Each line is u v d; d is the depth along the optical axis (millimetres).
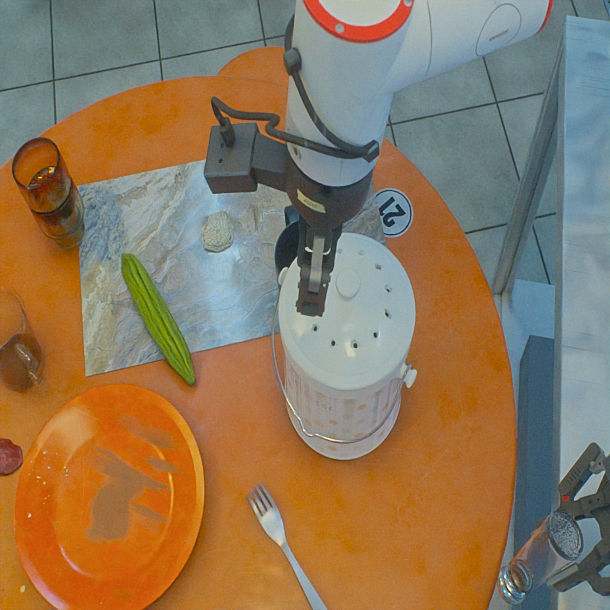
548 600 1563
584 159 1280
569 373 1147
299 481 1130
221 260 1259
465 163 2244
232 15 2448
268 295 1235
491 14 595
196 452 1120
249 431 1157
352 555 1092
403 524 1106
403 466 1136
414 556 1090
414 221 1283
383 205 1294
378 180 1312
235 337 1210
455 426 1157
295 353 988
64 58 2393
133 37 2420
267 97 1375
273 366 1194
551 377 1733
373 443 1123
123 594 1060
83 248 1269
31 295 1241
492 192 2208
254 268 1253
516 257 1823
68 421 1144
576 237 1228
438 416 1163
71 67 2380
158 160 1330
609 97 1324
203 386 1183
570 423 1119
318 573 1083
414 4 572
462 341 1206
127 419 1153
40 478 1118
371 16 550
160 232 1278
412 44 578
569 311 1182
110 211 1293
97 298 1236
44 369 1195
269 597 1072
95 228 1282
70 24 2441
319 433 1089
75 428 1145
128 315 1225
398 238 1272
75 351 1206
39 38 2422
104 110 1368
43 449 1128
